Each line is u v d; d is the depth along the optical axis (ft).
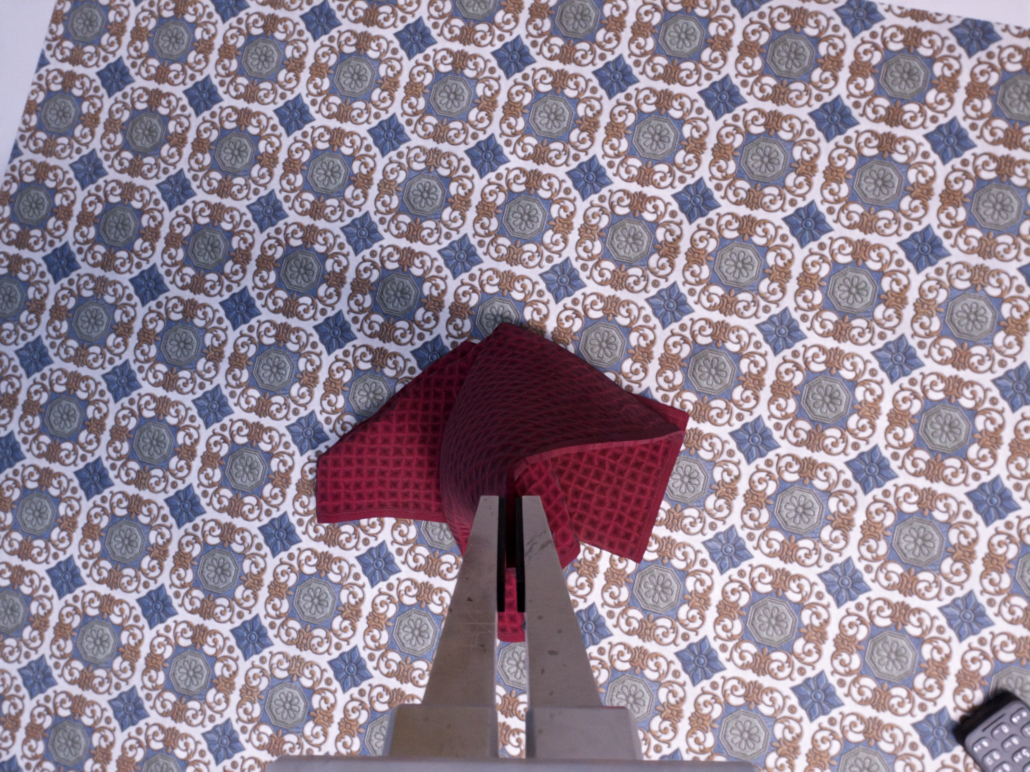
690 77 1.259
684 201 1.244
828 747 1.150
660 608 1.198
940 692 1.136
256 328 1.323
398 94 1.323
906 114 1.209
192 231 1.353
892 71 1.217
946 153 1.196
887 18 1.224
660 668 1.191
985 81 1.197
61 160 1.398
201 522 1.308
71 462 1.348
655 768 0.244
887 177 1.205
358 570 1.266
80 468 1.345
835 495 1.177
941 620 1.144
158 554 1.313
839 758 1.147
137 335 1.351
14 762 1.318
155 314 1.350
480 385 1.034
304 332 1.311
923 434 1.168
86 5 1.417
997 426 1.155
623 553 1.194
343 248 1.314
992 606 1.136
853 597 1.162
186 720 1.284
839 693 1.154
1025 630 1.128
